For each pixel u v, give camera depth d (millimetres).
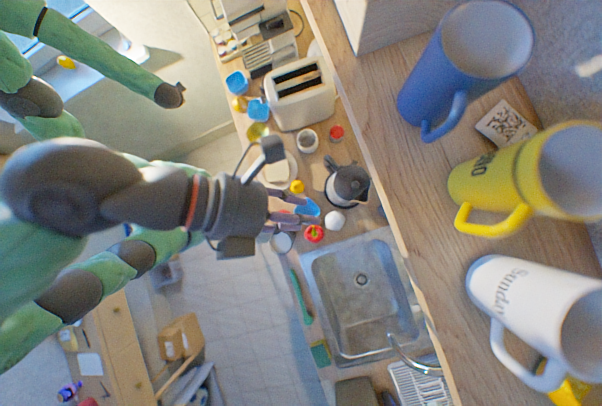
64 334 1022
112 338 1062
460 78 136
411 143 226
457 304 209
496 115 204
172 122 1390
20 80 317
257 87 813
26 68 325
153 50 858
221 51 805
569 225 195
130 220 125
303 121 712
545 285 133
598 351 124
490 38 154
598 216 109
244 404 1659
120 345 1085
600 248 186
